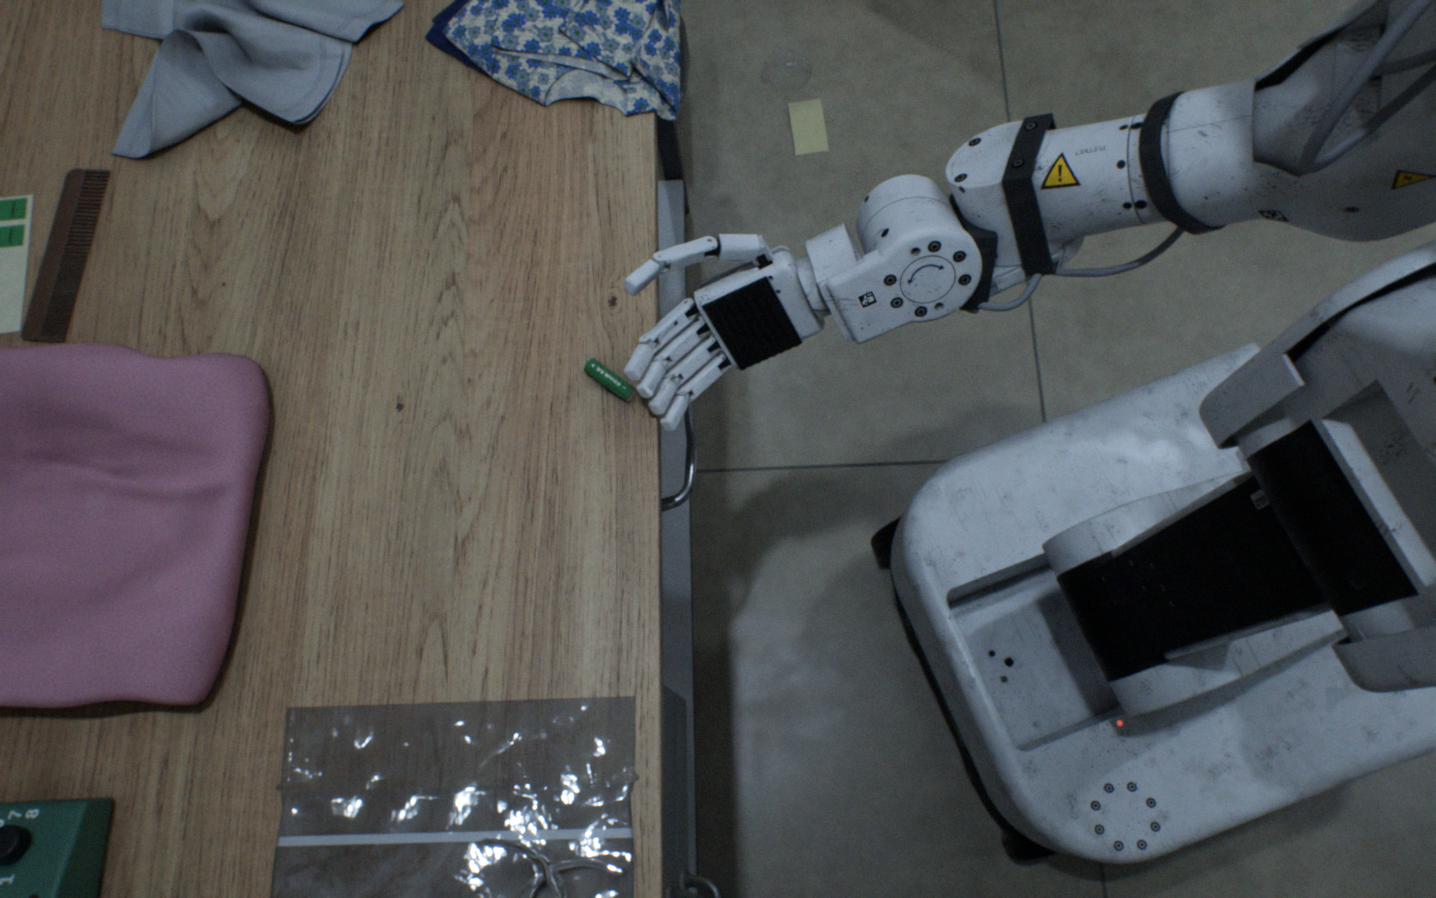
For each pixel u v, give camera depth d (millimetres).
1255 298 1780
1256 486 759
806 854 1577
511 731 835
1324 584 701
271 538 896
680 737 1207
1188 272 1802
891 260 776
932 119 1923
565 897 794
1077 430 1344
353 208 984
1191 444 1329
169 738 853
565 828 811
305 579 884
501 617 862
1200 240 1817
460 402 920
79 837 796
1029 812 1224
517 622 860
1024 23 1967
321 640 868
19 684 805
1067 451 1337
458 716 842
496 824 816
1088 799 1218
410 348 939
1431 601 616
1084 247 1829
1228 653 1029
